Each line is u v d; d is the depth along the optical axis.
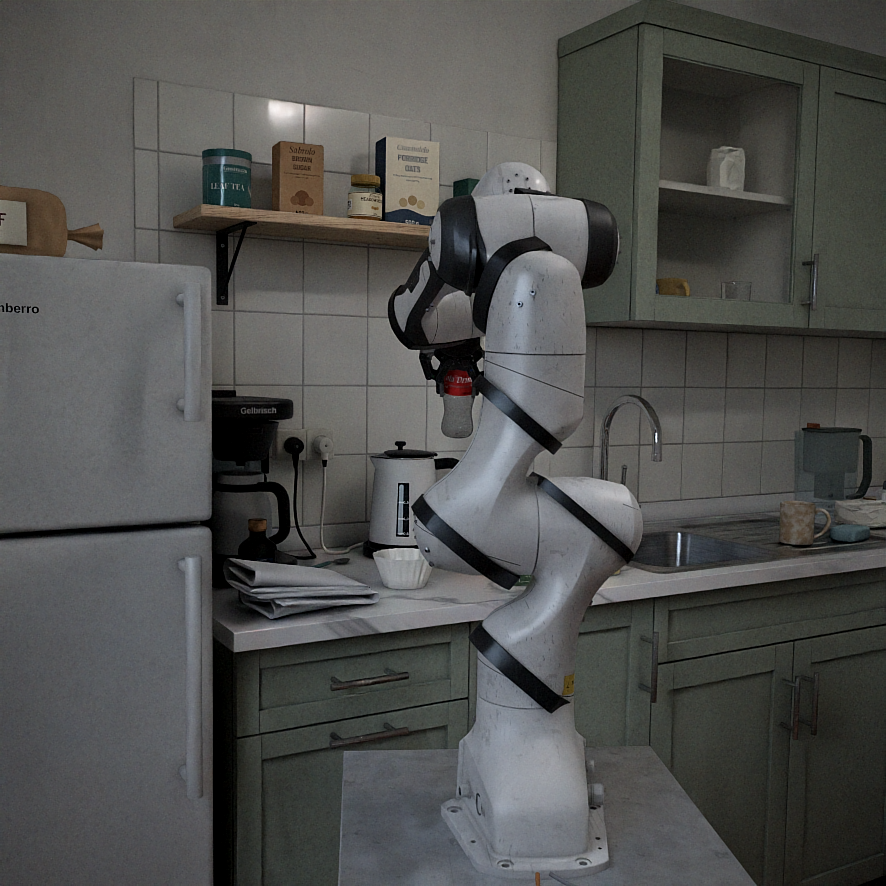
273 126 2.086
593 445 2.574
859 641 2.268
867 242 2.591
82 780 1.372
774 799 2.167
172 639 1.419
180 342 1.392
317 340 2.172
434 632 1.705
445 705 1.728
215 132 2.027
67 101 1.889
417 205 2.139
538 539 1.079
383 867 1.022
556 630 1.088
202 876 1.469
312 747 1.608
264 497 1.869
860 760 2.315
